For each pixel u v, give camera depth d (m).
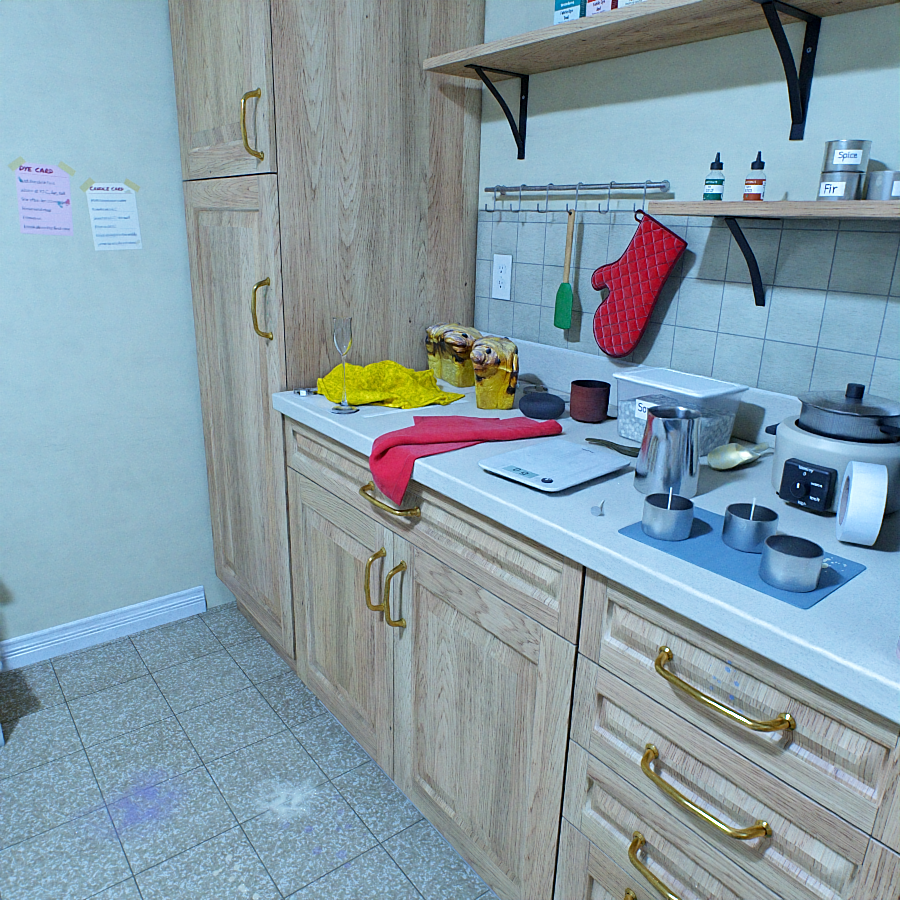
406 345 1.897
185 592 2.400
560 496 1.086
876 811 0.714
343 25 1.568
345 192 1.676
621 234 1.555
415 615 1.383
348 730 1.730
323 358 1.756
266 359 1.760
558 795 1.120
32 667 2.126
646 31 1.286
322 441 1.573
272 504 1.887
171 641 2.278
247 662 2.181
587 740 1.044
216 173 1.796
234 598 2.529
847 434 1.014
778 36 1.130
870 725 0.704
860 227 1.170
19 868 1.469
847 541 0.936
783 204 1.057
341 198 1.674
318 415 1.507
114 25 1.858
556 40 1.368
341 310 1.751
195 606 2.428
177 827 1.582
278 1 1.472
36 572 2.098
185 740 1.848
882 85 1.117
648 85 1.450
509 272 1.850
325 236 1.674
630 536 0.947
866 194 1.088
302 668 1.902
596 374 1.666
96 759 1.774
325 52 1.560
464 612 1.243
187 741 1.845
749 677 0.815
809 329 1.266
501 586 1.146
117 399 2.111
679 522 0.925
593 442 1.359
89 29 1.827
